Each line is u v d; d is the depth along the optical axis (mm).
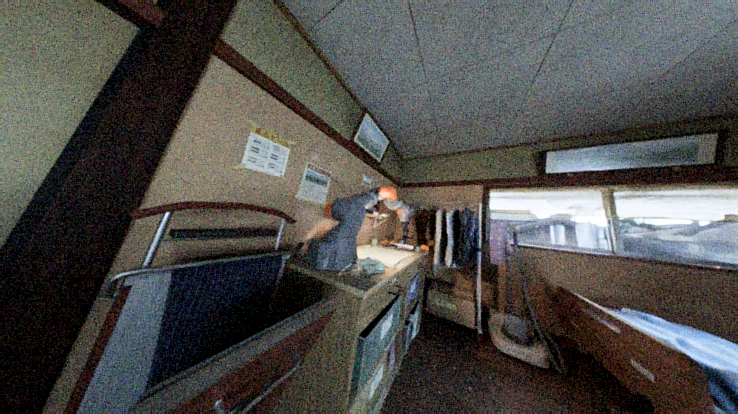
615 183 1272
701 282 1001
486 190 1811
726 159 1065
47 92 337
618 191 1272
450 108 1280
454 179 1934
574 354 1114
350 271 646
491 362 978
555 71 922
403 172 2330
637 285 1114
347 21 779
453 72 984
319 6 734
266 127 705
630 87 975
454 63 929
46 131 338
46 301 332
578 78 949
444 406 712
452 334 1204
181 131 493
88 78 374
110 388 299
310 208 926
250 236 546
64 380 356
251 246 668
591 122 1288
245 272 467
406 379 820
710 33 702
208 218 551
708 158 1079
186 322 366
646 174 1204
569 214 1388
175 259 490
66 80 353
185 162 502
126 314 311
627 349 728
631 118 1210
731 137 1077
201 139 531
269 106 713
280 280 580
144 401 169
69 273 351
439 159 2099
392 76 1048
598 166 1329
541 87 1028
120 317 306
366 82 1112
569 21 706
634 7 646
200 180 532
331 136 1027
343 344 475
